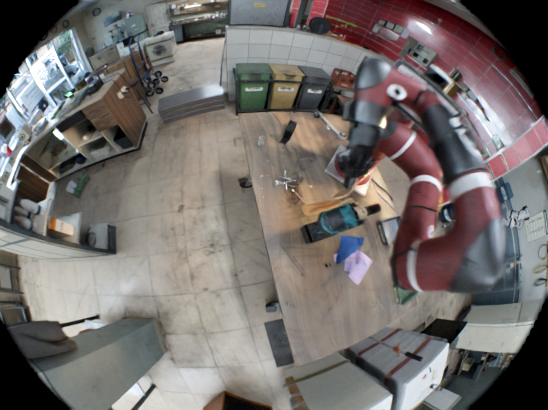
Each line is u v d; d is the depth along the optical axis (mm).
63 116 622
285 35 1173
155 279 1207
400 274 232
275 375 1014
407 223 293
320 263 602
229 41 1159
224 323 1167
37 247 433
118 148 1433
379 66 204
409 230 277
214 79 2273
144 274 1202
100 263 1134
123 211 1360
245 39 1172
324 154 787
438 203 290
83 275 1031
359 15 1783
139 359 596
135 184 1474
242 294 1278
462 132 142
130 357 533
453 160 158
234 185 1606
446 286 144
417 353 602
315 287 568
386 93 235
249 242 1439
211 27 3169
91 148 1319
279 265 583
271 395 906
